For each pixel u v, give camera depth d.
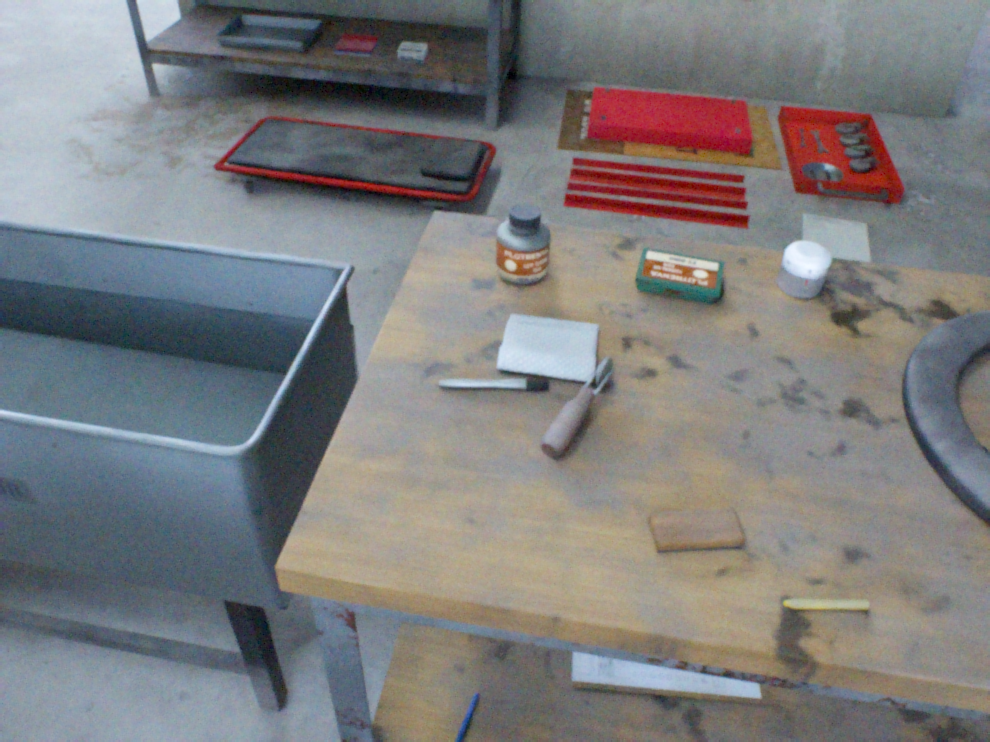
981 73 3.824
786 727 1.250
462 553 0.804
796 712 1.268
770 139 3.211
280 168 2.743
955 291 1.161
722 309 1.114
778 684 0.798
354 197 2.800
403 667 1.308
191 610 1.598
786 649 0.735
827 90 3.442
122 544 1.154
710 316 1.101
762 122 3.326
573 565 0.797
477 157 2.768
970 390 1.003
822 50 3.342
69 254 1.348
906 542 0.827
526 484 0.872
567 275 1.164
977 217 2.816
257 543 1.093
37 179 2.842
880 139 3.142
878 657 0.730
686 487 0.875
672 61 3.480
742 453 0.914
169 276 1.341
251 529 1.072
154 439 0.979
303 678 1.499
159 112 3.265
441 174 2.684
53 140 3.064
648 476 0.885
